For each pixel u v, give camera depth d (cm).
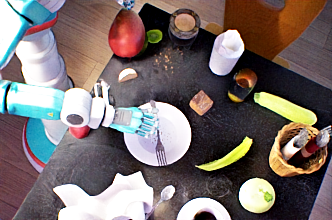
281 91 124.6
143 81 122.7
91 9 216.9
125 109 87.7
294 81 125.9
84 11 216.2
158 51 126.0
